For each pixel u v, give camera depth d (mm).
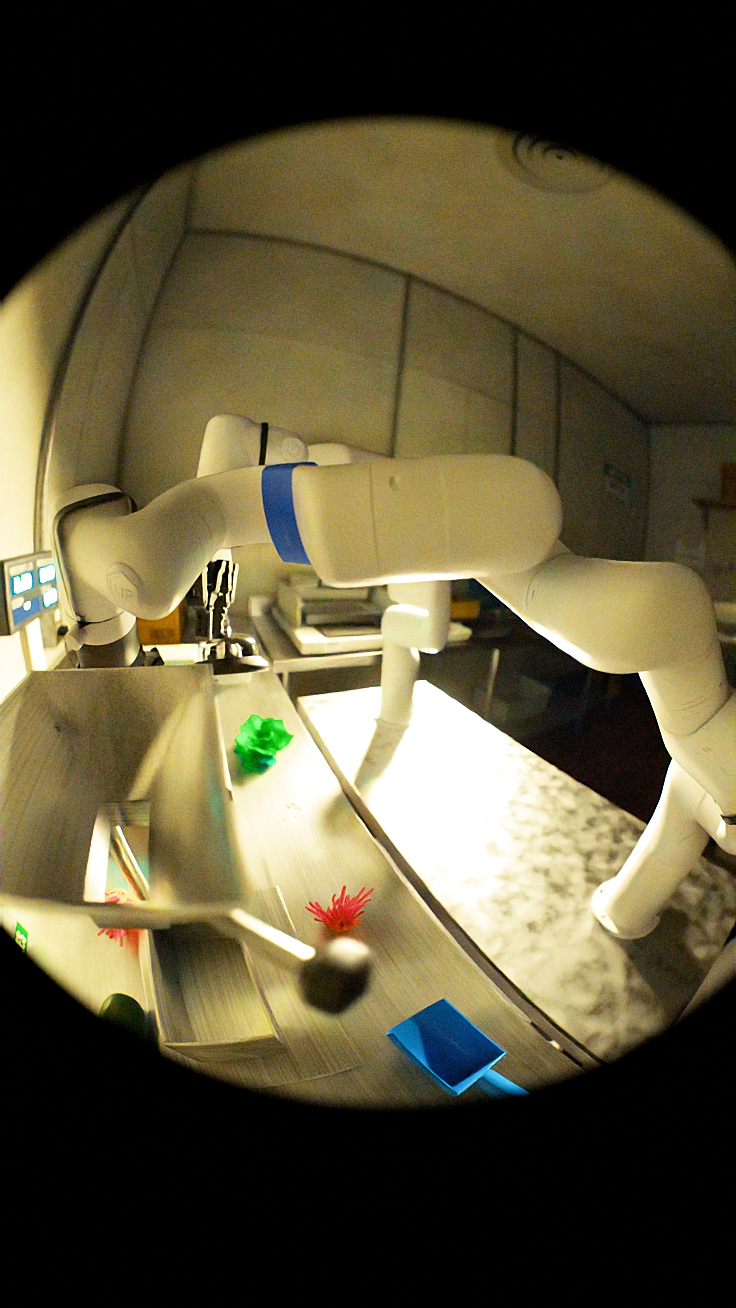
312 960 66
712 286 886
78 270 355
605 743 2388
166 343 1244
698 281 919
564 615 242
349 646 1377
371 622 1614
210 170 582
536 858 494
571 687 2793
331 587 1760
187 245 1053
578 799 644
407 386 1928
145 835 407
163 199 520
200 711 193
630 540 3533
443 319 1908
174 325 1225
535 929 351
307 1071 126
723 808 191
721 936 223
